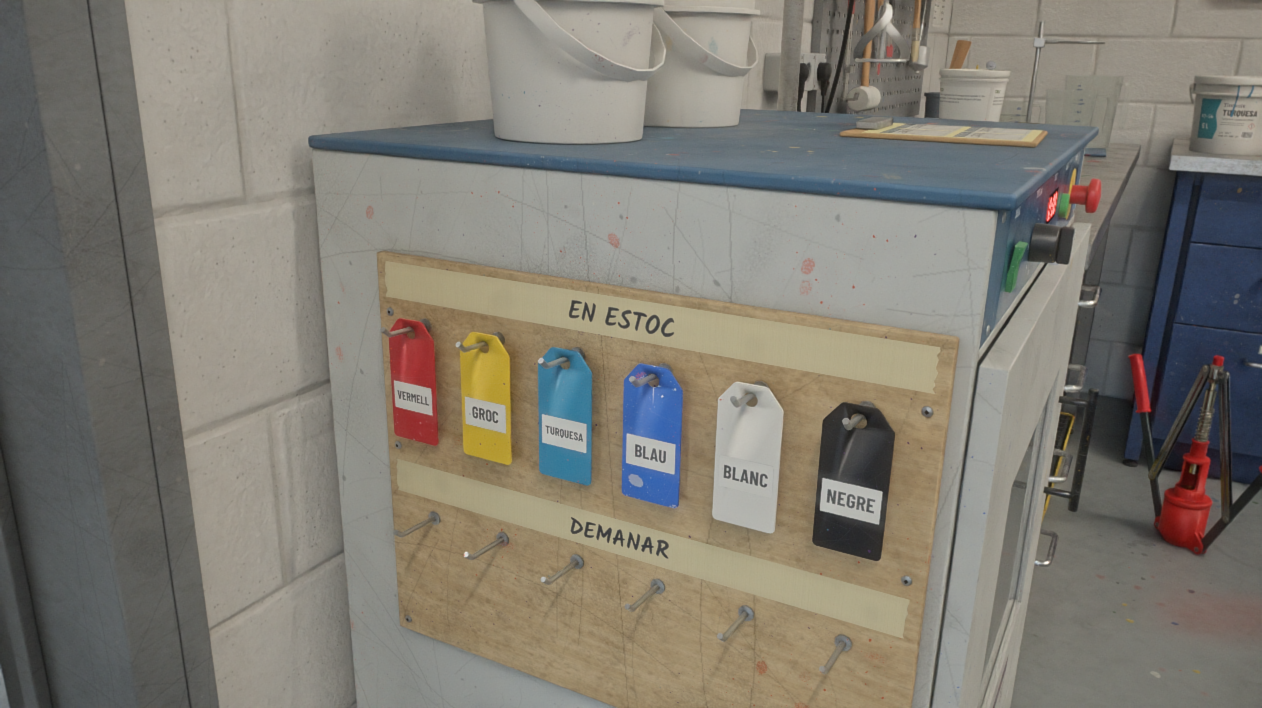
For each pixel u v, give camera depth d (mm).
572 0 813
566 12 824
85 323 753
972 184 657
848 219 680
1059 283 925
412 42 1037
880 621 739
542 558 892
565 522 866
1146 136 3137
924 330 675
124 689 859
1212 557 2324
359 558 1034
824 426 695
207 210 852
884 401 691
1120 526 2467
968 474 691
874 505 692
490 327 849
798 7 1605
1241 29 2941
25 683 919
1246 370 2609
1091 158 2401
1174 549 2358
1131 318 3299
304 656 1048
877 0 2448
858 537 705
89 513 809
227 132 852
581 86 849
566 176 783
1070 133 1097
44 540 857
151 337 806
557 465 825
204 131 832
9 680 966
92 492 798
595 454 830
